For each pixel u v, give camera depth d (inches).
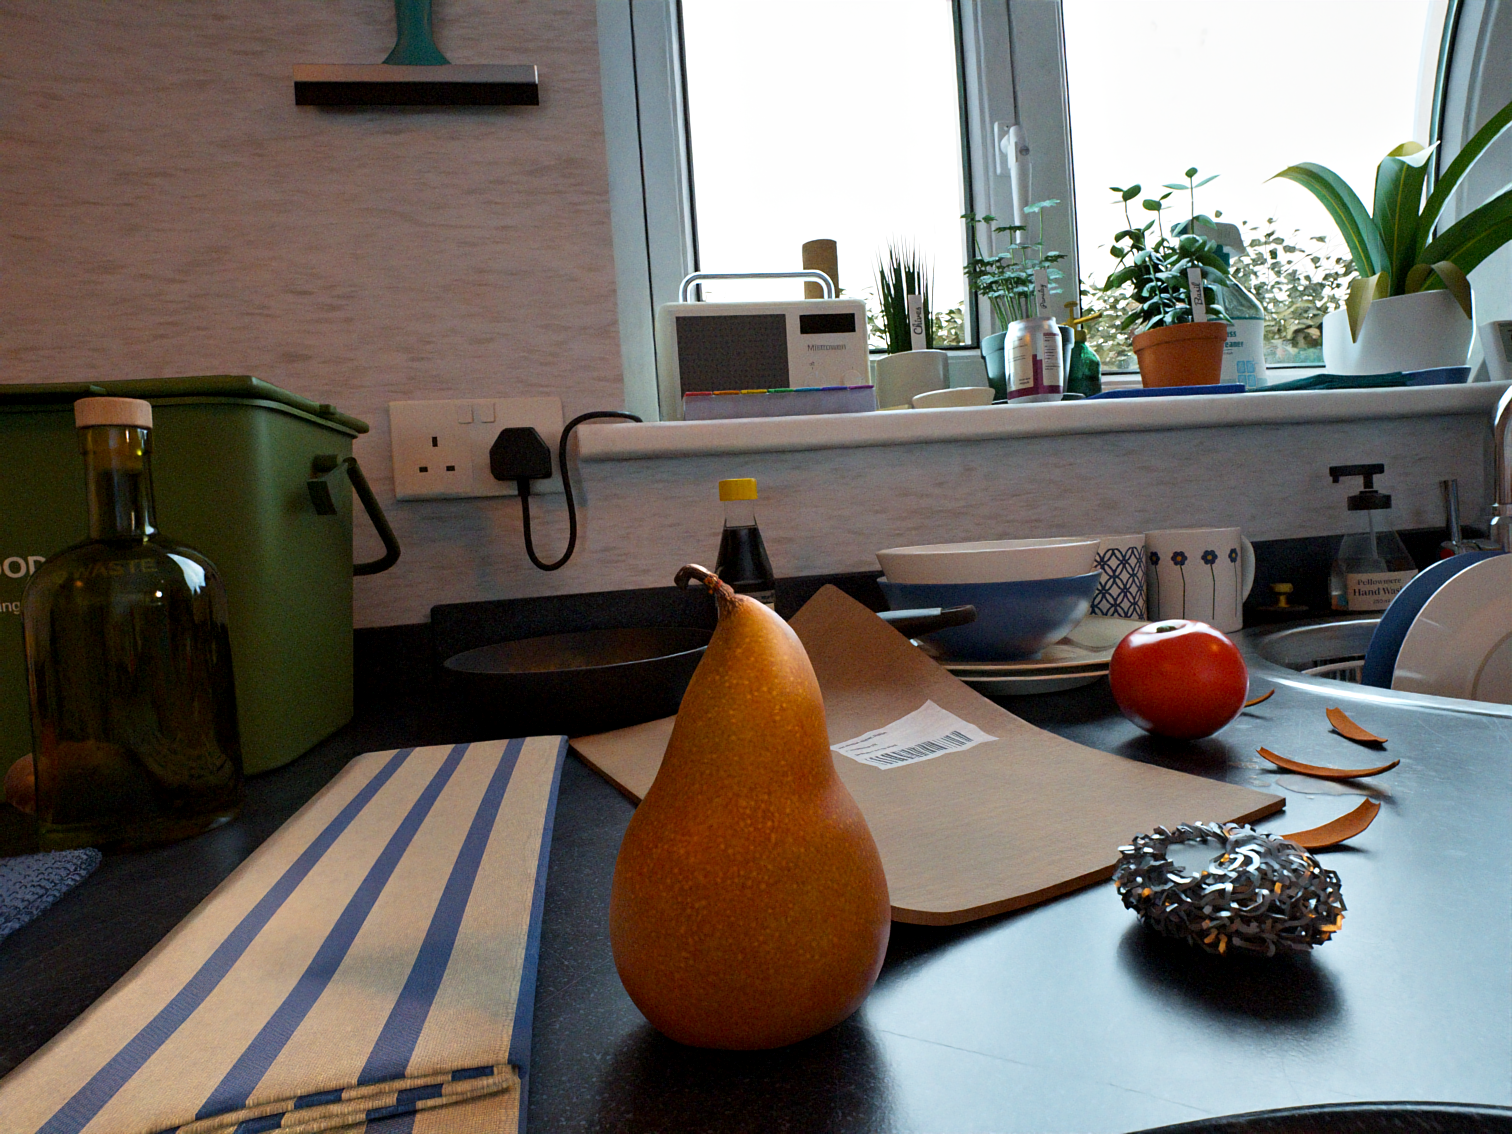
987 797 13.82
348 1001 8.32
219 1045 7.55
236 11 27.26
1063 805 13.25
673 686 21.60
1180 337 36.34
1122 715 19.15
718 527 30.20
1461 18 45.68
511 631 28.43
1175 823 12.20
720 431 28.75
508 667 25.88
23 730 17.65
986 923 9.96
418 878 11.52
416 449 28.09
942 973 8.95
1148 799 13.26
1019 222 39.97
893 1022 8.14
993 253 41.63
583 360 29.29
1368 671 24.41
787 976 7.12
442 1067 6.92
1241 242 41.13
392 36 28.04
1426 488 34.99
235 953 9.40
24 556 17.37
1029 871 10.94
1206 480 33.29
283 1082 6.85
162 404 17.32
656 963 7.34
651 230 38.78
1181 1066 7.16
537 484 28.74
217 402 17.58
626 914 7.66
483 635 28.29
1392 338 38.05
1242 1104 6.69
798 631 21.28
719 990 7.11
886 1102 7.01
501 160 28.71
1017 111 41.55
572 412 29.27
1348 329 39.49
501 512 28.97
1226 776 14.52
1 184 26.37
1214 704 15.78
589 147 29.16
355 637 27.65
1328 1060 7.18
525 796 14.64
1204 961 8.77
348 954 9.44
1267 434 33.69
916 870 11.18
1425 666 23.26
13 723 17.61
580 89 29.07
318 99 27.05
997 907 10.08
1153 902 8.95
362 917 10.37
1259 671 22.39
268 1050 7.40
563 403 29.22
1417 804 12.62
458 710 24.79
